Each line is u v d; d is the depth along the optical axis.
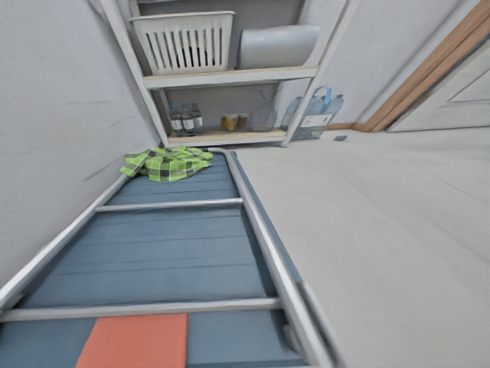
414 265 0.259
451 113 0.827
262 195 0.456
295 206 0.406
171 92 0.803
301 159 0.666
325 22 0.601
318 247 0.299
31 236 0.219
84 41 0.361
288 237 0.323
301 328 0.102
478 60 0.615
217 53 0.490
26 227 0.214
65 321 0.139
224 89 0.802
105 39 0.445
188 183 0.342
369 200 0.409
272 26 0.604
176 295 0.152
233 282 0.159
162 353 0.113
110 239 0.216
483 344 0.179
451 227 0.321
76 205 0.296
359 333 0.193
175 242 0.207
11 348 0.126
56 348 0.124
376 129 0.934
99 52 0.412
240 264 0.175
